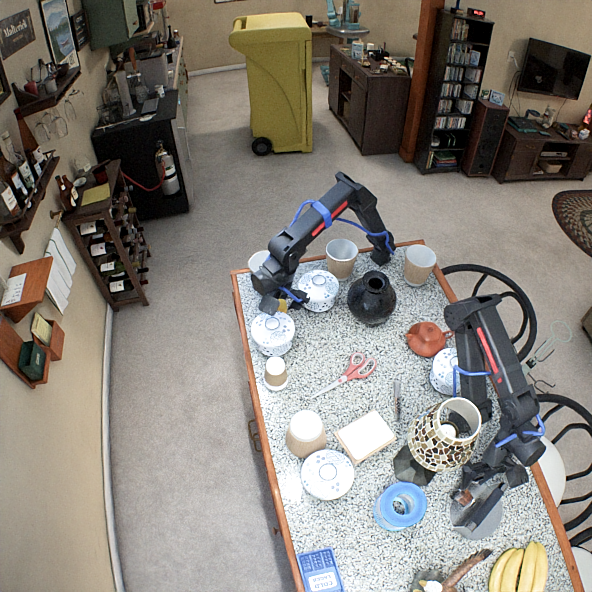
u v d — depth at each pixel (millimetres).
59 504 1210
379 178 3469
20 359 1208
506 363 709
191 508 1731
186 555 1570
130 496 1742
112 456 1876
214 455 1921
